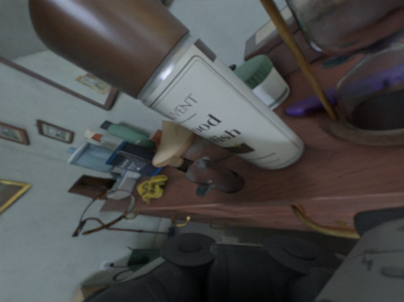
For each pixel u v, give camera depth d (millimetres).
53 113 677
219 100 92
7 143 1038
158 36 68
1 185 976
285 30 81
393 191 95
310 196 126
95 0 56
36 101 614
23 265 889
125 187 501
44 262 943
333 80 181
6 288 819
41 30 63
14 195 983
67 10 57
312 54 215
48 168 1173
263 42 212
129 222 1356
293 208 170
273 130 121
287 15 205
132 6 61
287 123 193
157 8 67
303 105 170
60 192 1151
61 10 56
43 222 1021
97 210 1246
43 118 720
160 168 444
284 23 79
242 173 197
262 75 191
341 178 118
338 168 123
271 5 73
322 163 134
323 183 125
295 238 56
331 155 133
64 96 573
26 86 545
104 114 648
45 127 783
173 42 71
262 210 268
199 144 350
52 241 1006
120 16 61
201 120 102
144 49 68
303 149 152
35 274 901
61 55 76
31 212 1008
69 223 1101
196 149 345
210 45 367
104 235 1198
